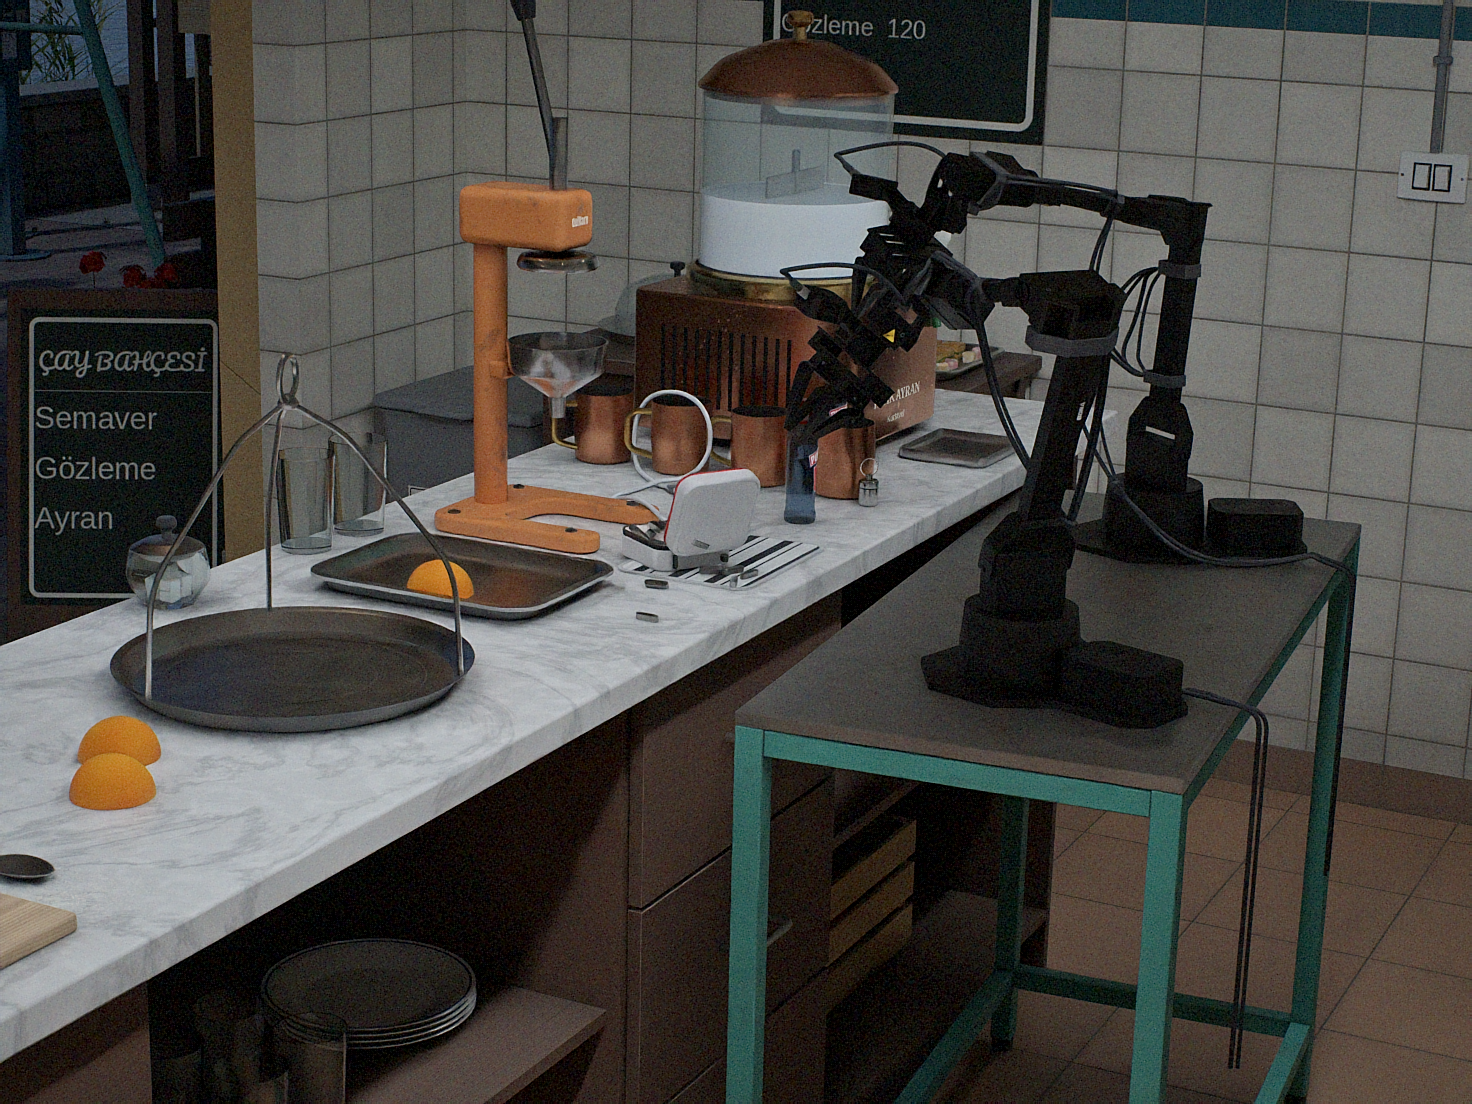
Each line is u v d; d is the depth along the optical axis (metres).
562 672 2.608
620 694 2.586
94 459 5.529
